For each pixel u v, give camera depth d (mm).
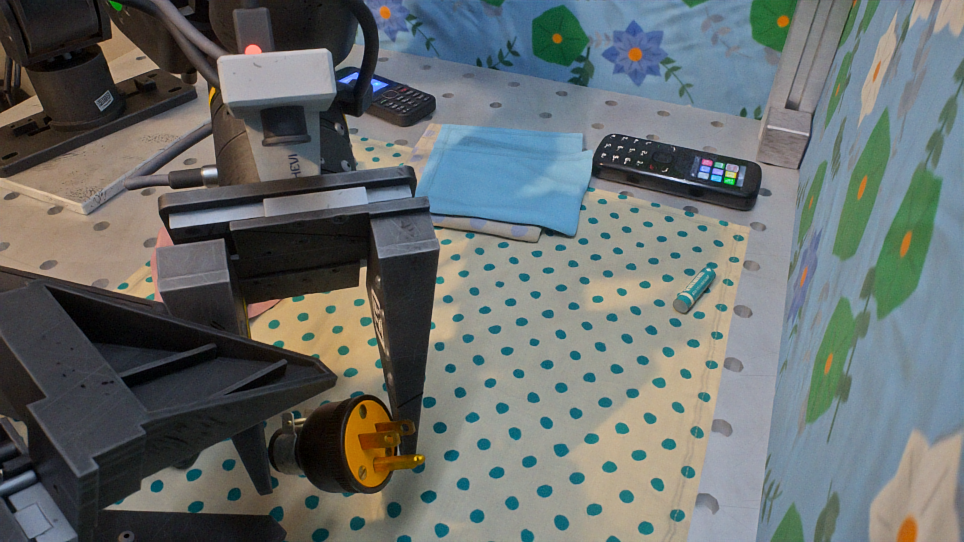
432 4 692
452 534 320
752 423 369
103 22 545
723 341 414
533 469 347
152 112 609
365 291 449
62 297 199
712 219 510
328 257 292
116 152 564
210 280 239
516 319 429
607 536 319
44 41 510
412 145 593
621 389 386
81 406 167
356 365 400
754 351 409
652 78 647
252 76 208
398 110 613
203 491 336
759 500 333
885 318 217
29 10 487
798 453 283
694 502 332
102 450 159
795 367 344
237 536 277
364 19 255
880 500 175
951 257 174
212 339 221
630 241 489
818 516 227
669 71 636
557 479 342
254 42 220
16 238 493
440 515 327
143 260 474
